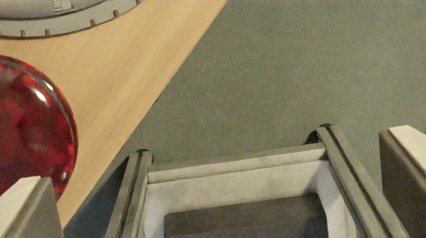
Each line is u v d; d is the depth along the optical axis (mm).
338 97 1346
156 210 1245
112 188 1393
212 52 1322
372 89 1342
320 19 1306
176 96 1344
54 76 537
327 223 1146
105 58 534
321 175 1230
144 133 1363
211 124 1359
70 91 540
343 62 1328
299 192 1238
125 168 1382
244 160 1233
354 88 1342
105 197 1398
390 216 930
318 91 1343
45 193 127
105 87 540
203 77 1335
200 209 1241
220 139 1367
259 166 1236
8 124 484
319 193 1239
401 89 1343
